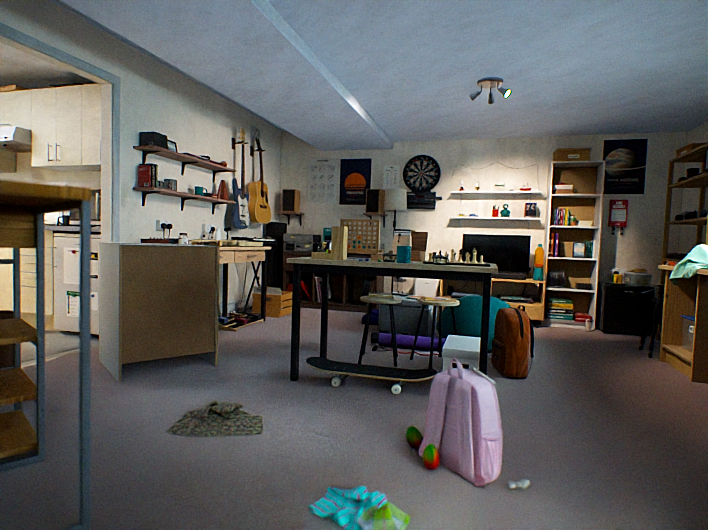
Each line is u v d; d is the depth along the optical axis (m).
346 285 5.487
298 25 2.634
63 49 2.940
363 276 5.736
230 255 3.937
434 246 5.482
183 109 4.106
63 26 2.933
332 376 2.809
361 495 1.449
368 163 5.682
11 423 1.821
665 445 1.970
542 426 2.135
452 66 3.162
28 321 3.922
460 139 5.333
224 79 3.324
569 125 4.571
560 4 2.312
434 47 2.866
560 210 4.901
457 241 5.398
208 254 2.872
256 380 2.681
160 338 2.712
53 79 4.176
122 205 3.477
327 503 1.439
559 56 2.938
